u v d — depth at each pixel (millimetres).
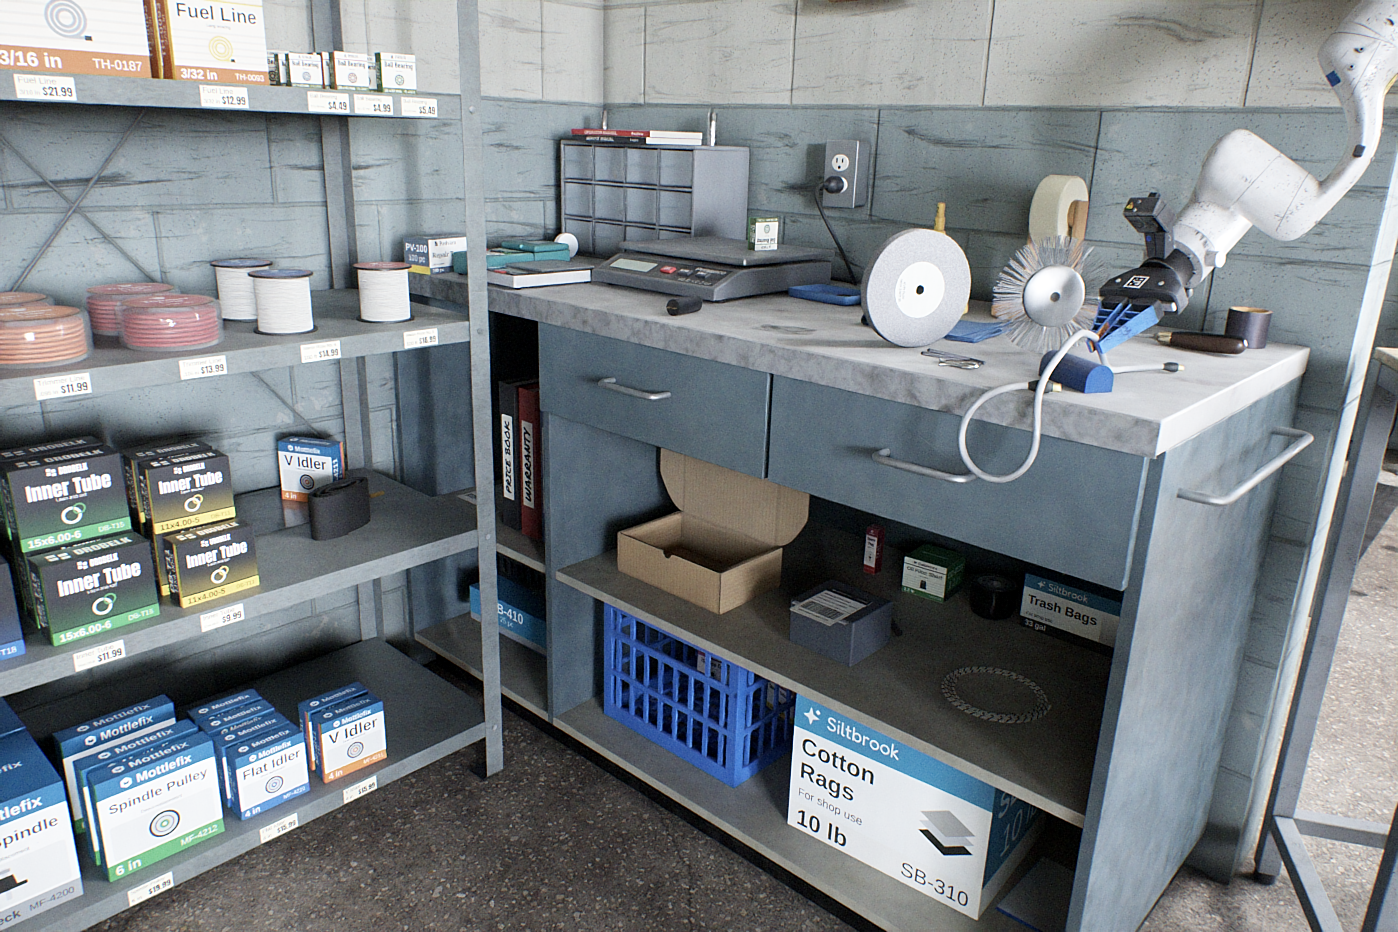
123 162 1600
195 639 1865
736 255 1670
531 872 1644
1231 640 1484
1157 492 1050
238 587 1468
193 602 1421
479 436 1684
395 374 2038
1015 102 1645
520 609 2047
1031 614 1650
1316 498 1464
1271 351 1384
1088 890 1205
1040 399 1077
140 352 1323
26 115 1492
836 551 1946
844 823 1554
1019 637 1628
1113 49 1527
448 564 2233
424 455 2121
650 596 1728
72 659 1290
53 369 1218
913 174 1795
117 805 1407
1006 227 1698
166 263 1680
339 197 1861
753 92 1995
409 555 1638
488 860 1667
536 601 2084
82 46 1172
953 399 1154
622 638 1833
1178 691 1312
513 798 1825
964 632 1639
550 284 1732
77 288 1592
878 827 1513
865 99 1830
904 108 1781
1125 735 1169
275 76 1490
